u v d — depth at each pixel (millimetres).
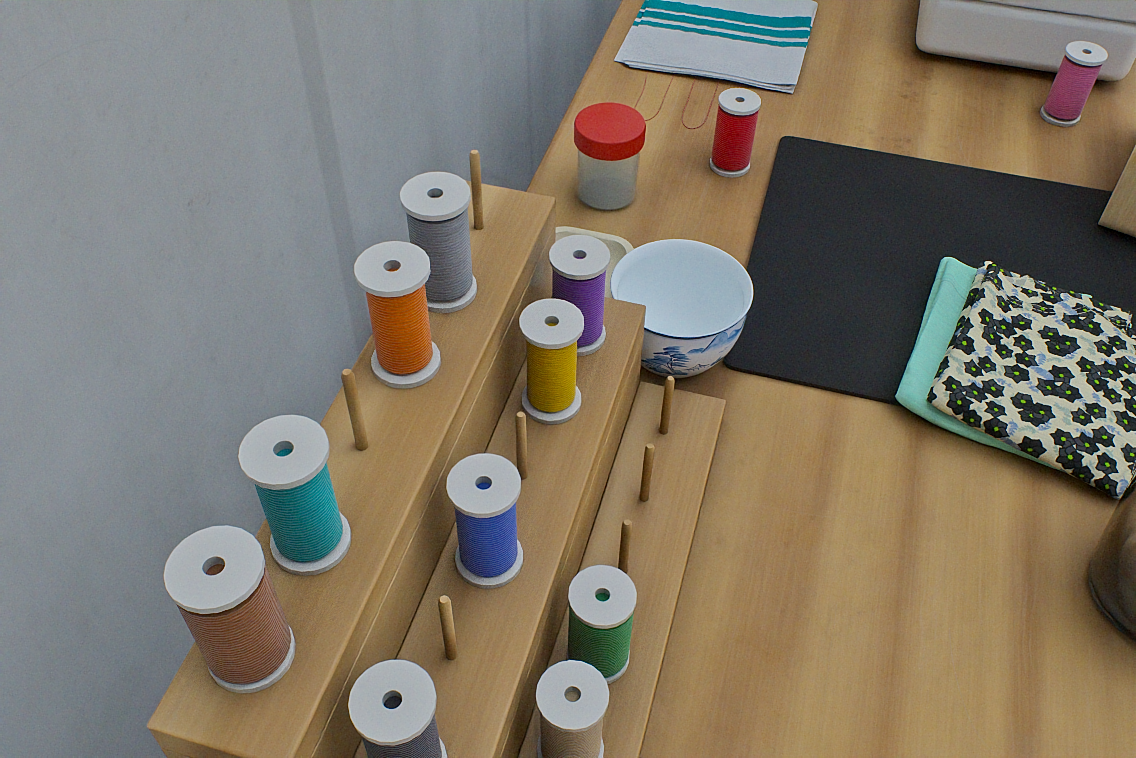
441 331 474
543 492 491
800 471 601
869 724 501
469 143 1082
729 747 493
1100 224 735
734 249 728
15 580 526
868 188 769
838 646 528
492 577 456
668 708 505
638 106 842
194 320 636
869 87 863
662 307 672
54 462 536
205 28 583
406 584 428
